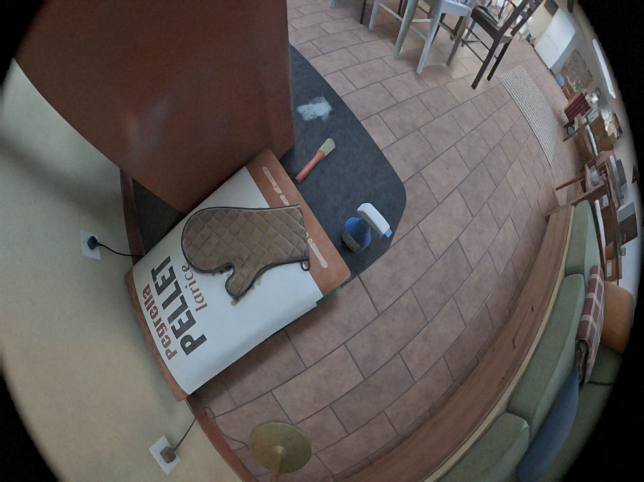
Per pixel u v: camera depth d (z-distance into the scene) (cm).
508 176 82.3
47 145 22.7
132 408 30.1
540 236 75.0
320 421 59.1
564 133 108.5
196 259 40.9
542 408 18.3
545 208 79.6
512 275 70.3
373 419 59.0
